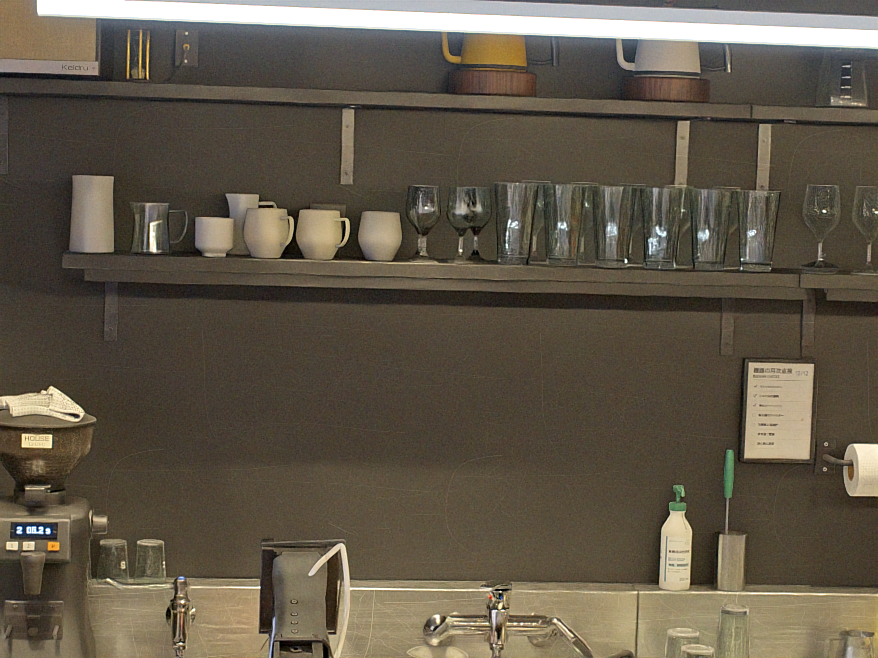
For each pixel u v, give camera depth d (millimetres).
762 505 4247
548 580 4213
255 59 4070
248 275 3895
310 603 2276
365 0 2083
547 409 4185
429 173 4123
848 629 4213
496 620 4022
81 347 4079
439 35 4104
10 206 4044
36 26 3830
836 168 4207
